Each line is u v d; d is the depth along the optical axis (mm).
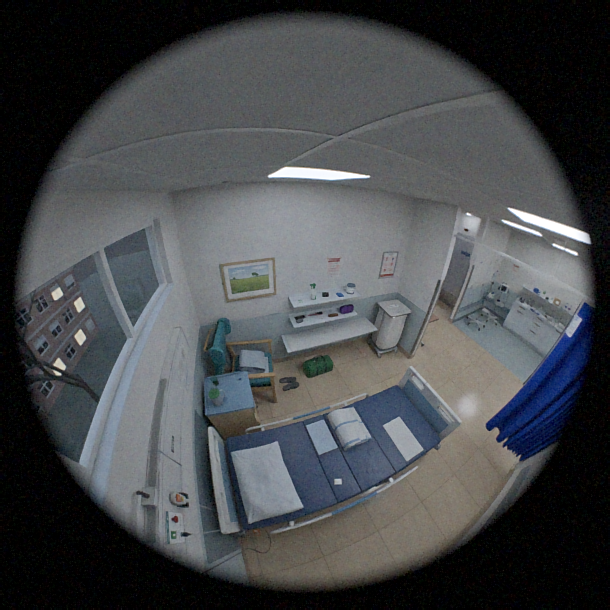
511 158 194
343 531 1112
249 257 2227
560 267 2382
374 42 73
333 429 1658
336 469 1307
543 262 2821
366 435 1544
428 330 4006
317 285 2744
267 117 260
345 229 2460
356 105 202
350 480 1211
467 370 2884
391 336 3127
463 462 1523
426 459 1698
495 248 3550
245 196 1871
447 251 2256
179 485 617
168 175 679
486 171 329
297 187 2001
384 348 3273
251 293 2452
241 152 517
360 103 194
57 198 285
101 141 166
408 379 1993
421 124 217
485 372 2765
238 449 1430
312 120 279
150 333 977
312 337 2916
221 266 2140
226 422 1653
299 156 613
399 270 3163
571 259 2075
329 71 124
